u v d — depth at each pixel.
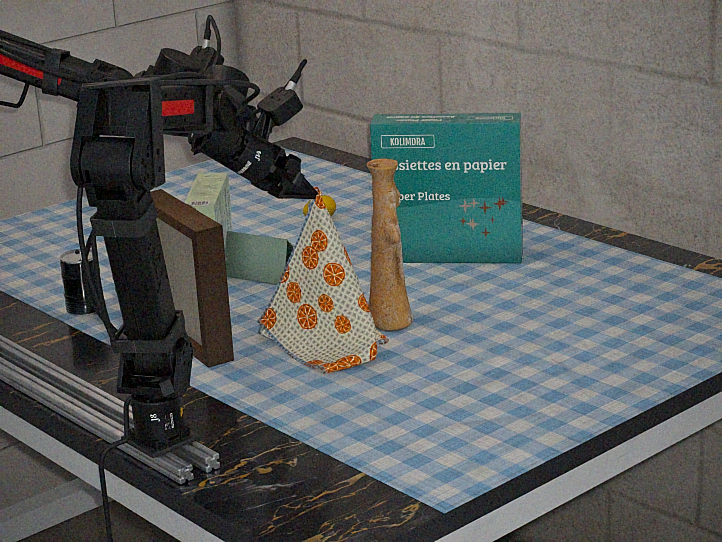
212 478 1.894
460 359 2.171
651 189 2.678
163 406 1.902
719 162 2.559
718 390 2.105
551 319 2.284
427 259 2.515
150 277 1.835
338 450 1.941
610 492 2.957
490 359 2.166
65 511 2.999
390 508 1.806
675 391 2.046
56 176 3.172
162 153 1.793
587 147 2.757
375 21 3.065
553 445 1.925
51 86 2.201
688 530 2.839
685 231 2.650
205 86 1.960
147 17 3.232
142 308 1.862
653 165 2.660
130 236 1.803
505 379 2.105
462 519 1.816
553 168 2.830
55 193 3.179
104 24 3.165
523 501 1.900
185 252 2.193
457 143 2.438
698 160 2.588
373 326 2.187
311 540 1.750
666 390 2.050
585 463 1.964
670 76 2.582
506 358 2.167
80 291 2.369
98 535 3.293
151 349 1.883
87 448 2.015
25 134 3.100
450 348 2.207
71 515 3.011
